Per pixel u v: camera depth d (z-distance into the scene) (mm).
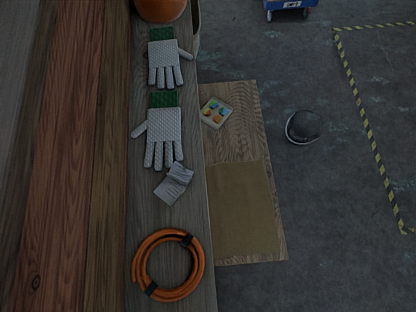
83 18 423
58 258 296
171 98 633
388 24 2804
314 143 2336
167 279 500
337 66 2627
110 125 502
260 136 1446
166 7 693
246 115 1494
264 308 1888
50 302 275
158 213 545
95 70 453
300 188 2195
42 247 270
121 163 546
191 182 567
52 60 321
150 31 711
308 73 2605
